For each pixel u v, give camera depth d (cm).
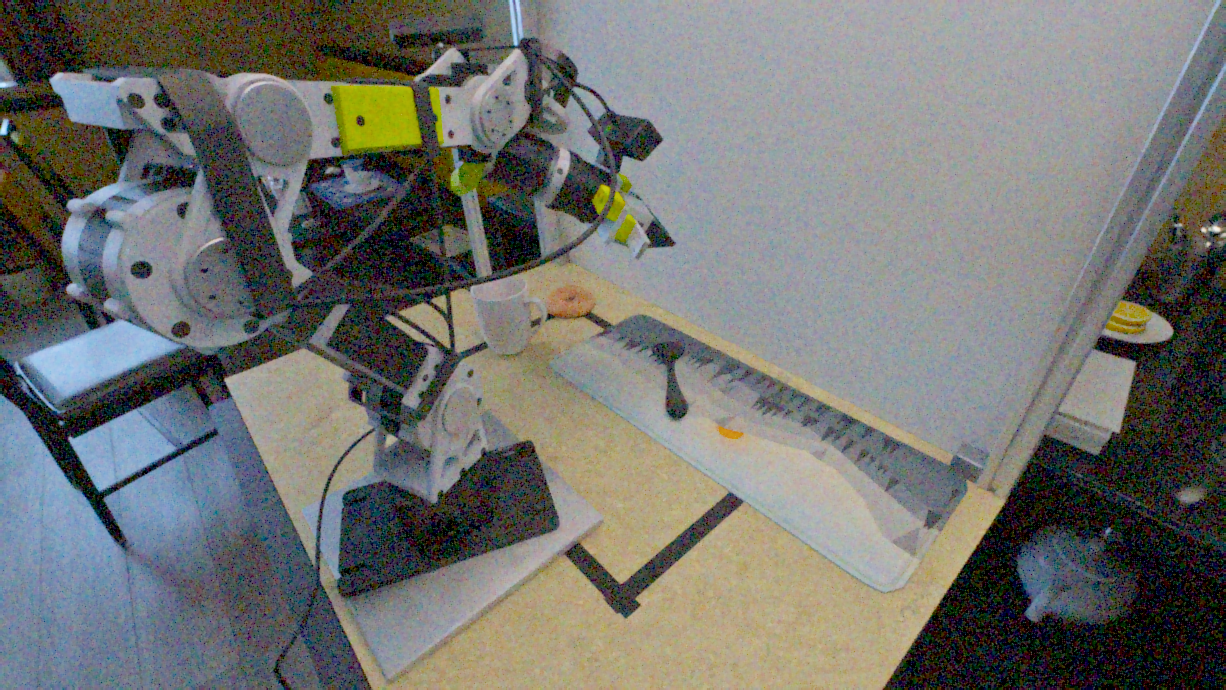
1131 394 68.1
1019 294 51.3
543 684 44.3
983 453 59.6
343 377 45.7
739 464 62.7
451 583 50.6
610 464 63.7
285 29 335.7
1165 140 38.0
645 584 51.1
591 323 89.4
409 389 43.2
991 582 84.9
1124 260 42.3
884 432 66.5
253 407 74.6
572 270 105.5
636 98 77.7
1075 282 47.7
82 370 155.2
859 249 61.5
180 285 26.9
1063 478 58.0
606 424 69.4
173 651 134.6
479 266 96.2
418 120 37.3
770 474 61.3
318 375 80.1
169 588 148.8
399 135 36.3
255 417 72.8
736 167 69.6
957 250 53.8
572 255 107.1
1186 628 78.4
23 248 300.0
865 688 43.2
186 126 25.3
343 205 175.8
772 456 63.5
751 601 49.4
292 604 51.0
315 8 341.1
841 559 52.3
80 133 296.3
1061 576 75.4
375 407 44.9
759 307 76.2
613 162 38.2
